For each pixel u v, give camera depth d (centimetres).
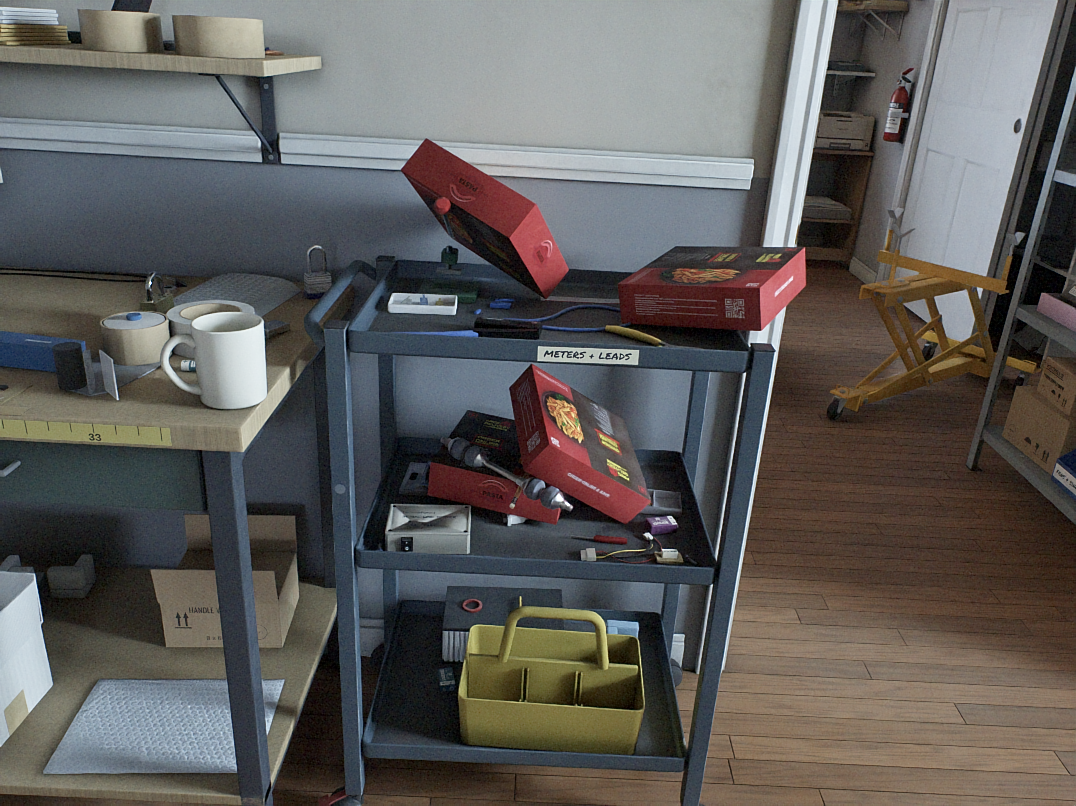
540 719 138.2
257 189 145.3
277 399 109.1
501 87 138.6
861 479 269.2
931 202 429.7
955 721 173.0
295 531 161.5
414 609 173.2
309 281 140.7
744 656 188.0
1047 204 249.0
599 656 143.5
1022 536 242.0
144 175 144.5
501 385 158.6
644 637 170.0
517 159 141.5
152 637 153.3
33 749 128.8
